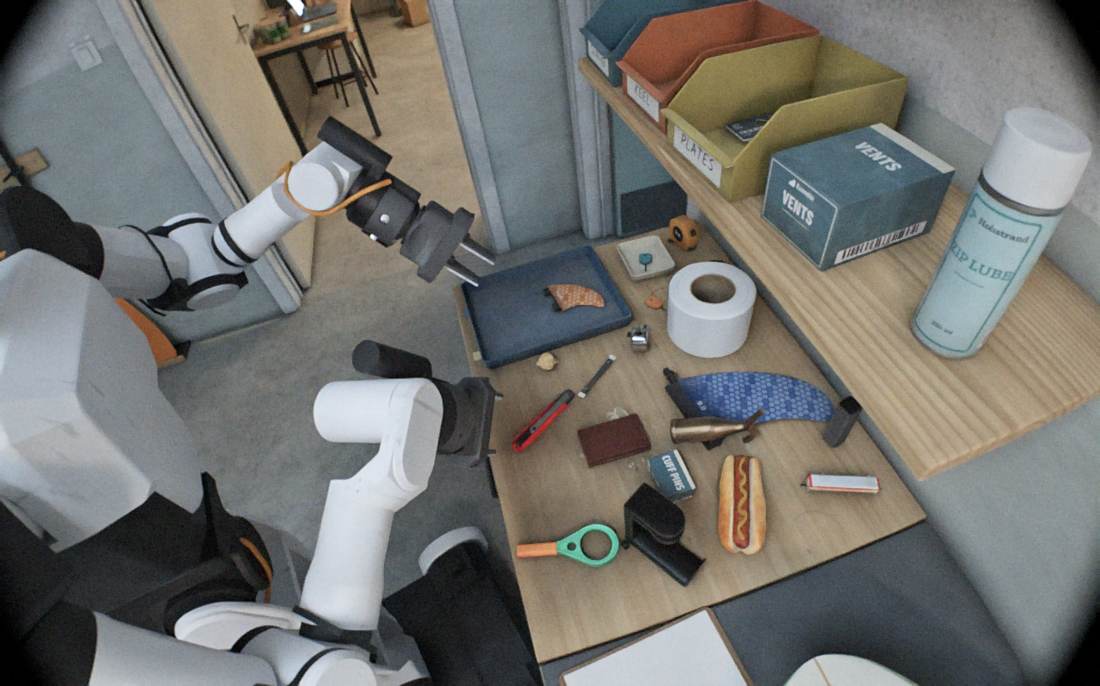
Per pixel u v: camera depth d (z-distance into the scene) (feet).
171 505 1.493
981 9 1.471
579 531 2.602
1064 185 0.921
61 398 1.088
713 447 2.828
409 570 5.255
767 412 2.919
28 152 5.392
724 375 3.119
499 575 5.114
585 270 3.923
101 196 6.116
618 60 2.564
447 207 9.514
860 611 2.208
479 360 3.487
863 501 2.534
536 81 6.698
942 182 1.510
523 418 3.138
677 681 2.134
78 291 1.371
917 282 1.534
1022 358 1.305
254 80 8.221
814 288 1.574
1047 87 1.347
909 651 2.062
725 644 2.205
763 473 2.714
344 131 2.201
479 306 3.817
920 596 2.199
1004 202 1.014
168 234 2.385
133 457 1.267
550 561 2.565
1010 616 2.005
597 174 7.549
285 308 8.083
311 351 7.526
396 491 1.602
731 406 2.967
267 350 7.667
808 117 1.735
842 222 1.481
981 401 1.244
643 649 2.238
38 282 1.292
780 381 3.043
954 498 2.253
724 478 2.602
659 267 3.838
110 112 5.492
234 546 1.968
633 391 3.162
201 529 1.639
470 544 4.708
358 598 1.478
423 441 1.696
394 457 1.579
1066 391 1.217
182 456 1.663
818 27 2.265
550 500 2.775
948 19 1.614
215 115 6.379
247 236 2.408
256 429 6.710
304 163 2.114
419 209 2.459
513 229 8.224
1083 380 1.227
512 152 7.315
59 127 5.386
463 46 6.164
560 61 6.591
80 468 1.114
